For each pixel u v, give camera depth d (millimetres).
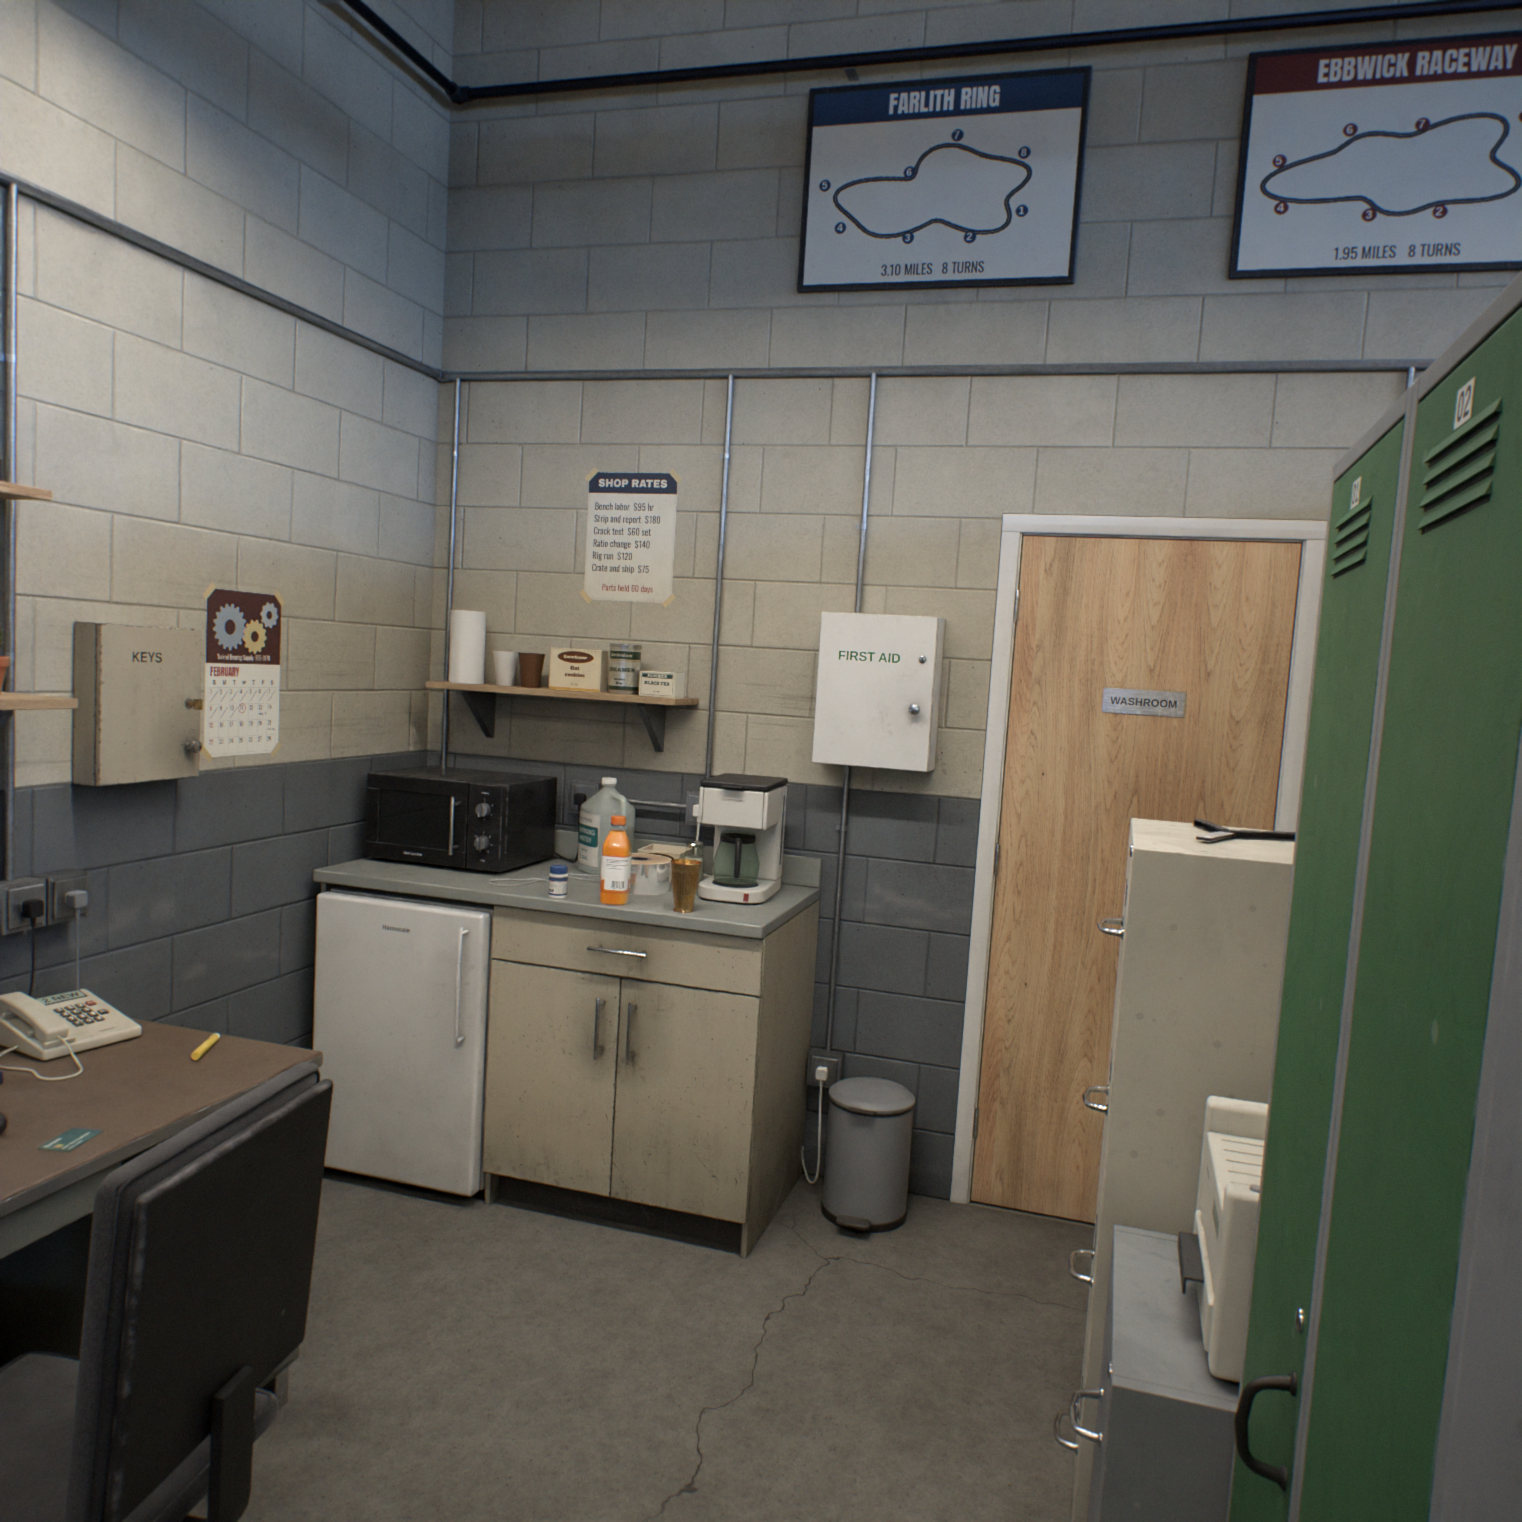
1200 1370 1513
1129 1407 1468
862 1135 3346
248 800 3210
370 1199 3387
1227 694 3292
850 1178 3367
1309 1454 982
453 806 3484
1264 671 3261
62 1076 2184
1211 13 3179
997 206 3354
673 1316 2879
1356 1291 871
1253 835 2129
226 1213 1468
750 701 3681
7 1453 1603
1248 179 3164
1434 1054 726
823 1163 3713
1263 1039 1874
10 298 2395
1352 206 3098
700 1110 3166
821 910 3660
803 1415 2528
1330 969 1071
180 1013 3036
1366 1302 839
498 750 3946
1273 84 3132
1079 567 3383
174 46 2763
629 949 3195
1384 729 939
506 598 3900
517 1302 2899
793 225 3543
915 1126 3619
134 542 2772
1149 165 3248
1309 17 3036
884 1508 2262
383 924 3367
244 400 3072
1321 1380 961
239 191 2995
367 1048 3410
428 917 3323
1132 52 3242
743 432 3630
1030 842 3475
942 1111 3592
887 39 3428
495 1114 3348
